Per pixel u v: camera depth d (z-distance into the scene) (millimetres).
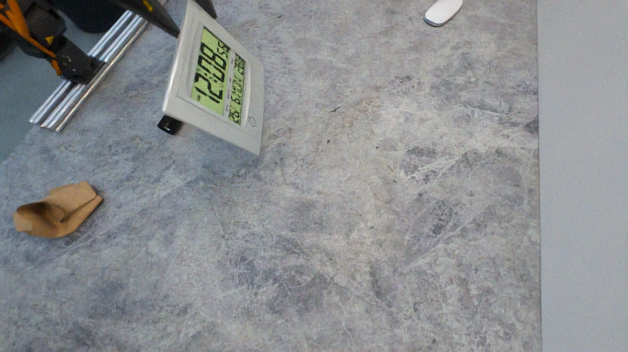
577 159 336
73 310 353
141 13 250
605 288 259
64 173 441
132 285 363
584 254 290
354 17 563
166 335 336
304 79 499
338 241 373
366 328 328
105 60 519
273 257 368
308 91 487
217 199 408
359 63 509
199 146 450
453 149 423
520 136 426
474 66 491
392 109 461
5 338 344
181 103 246
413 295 340
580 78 370
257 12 586
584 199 310
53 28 413
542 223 364
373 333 325
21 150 465
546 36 482
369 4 578
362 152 429
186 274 365
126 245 386
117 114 487
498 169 405
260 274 360
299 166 424
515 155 413
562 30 441
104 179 433
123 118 483
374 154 426
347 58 515
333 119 458
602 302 258
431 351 315
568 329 284
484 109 451
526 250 355
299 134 449
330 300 343
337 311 337
